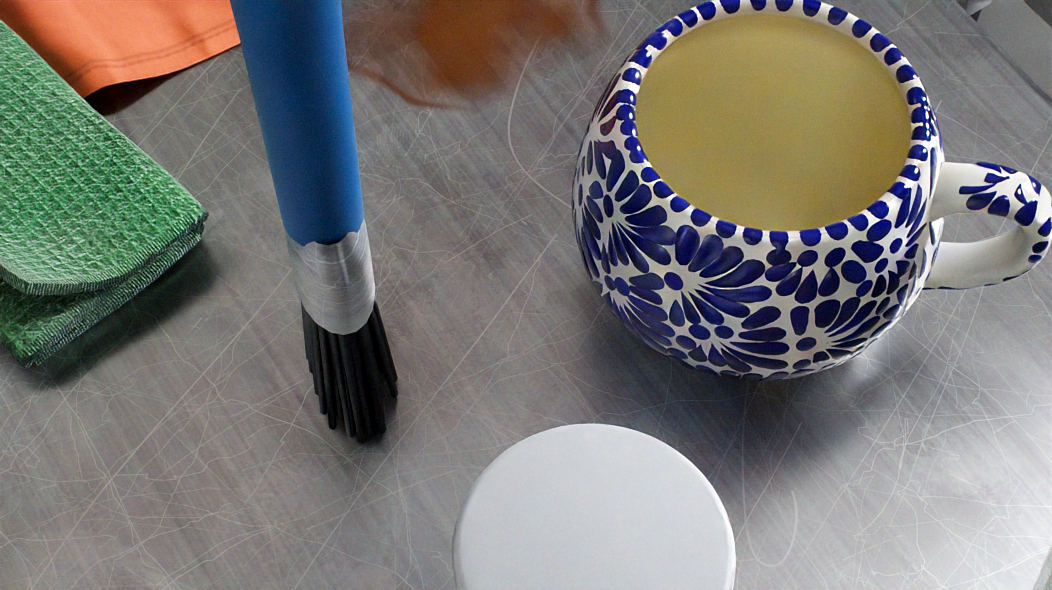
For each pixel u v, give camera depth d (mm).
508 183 579
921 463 529
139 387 541
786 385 542
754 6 510
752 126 567
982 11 1783
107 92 596
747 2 510
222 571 511
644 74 500
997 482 526
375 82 599
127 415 536
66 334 545
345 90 419
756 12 512
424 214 573
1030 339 551
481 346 548
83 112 566
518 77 600
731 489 525
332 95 414
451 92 596
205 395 540
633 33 610
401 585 510
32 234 545
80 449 530
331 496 523
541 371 544
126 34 605
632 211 485
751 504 523
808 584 510
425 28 610
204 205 574
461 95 596
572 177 580
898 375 544
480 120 591
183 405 538
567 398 540
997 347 549
